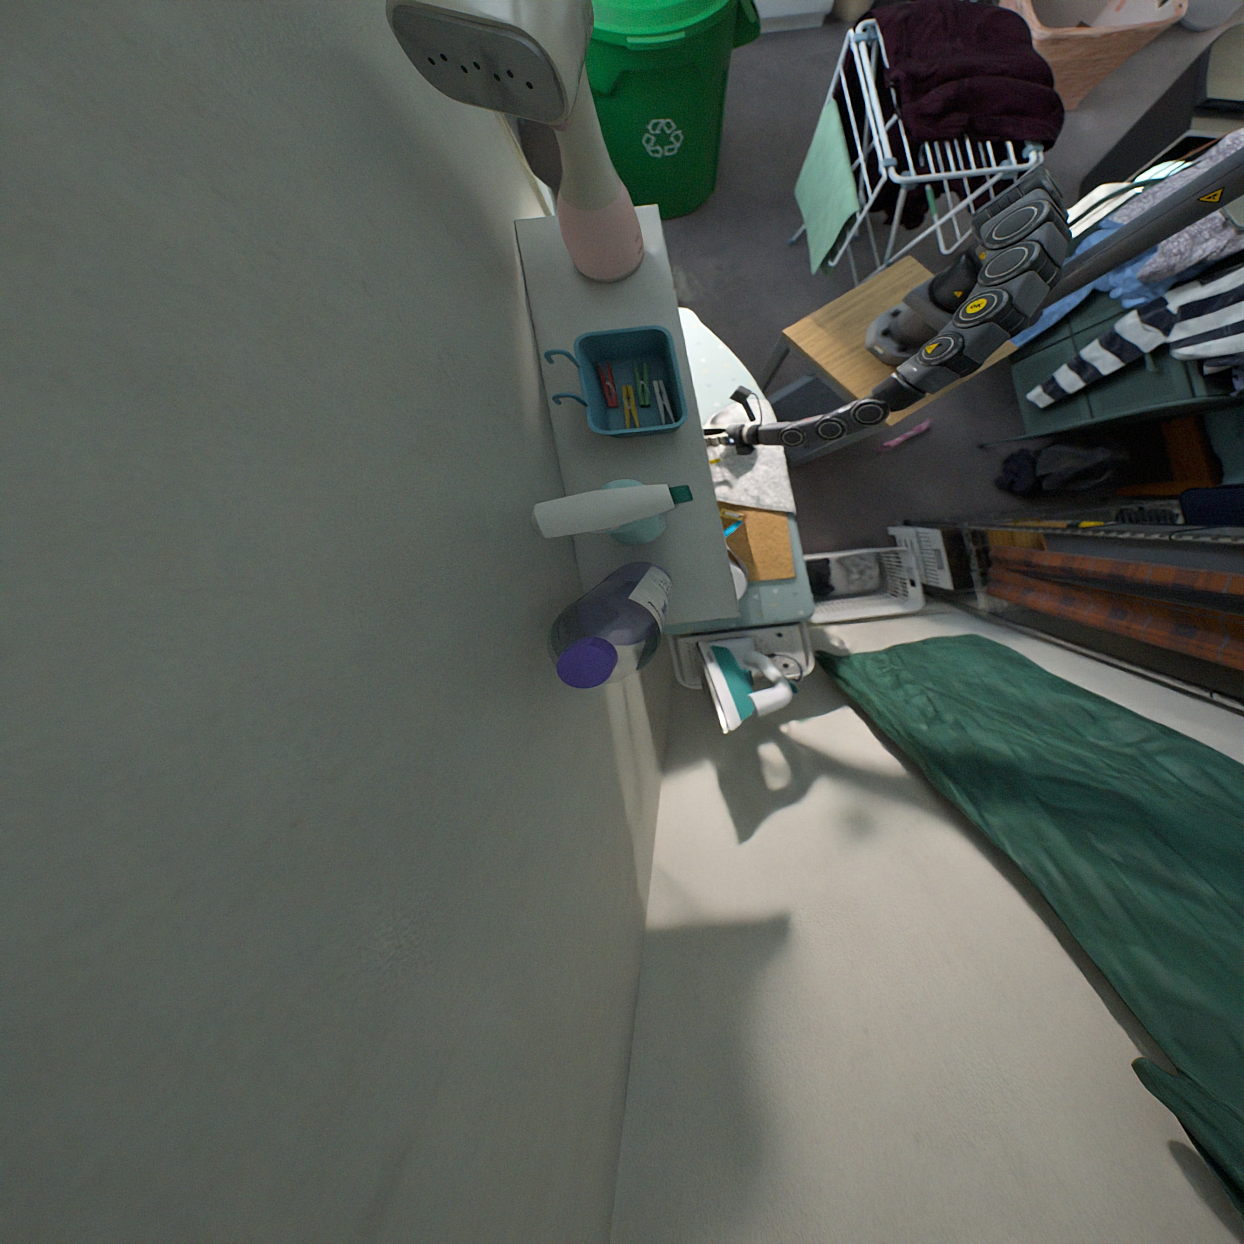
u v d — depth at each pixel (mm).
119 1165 84
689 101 1242
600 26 1026
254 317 148
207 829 108
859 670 947
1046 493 1673
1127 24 1403
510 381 378
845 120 1276
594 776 391
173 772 103
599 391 461
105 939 88
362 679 162
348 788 148
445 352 274
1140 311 1049
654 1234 259
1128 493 1626
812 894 470
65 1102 79
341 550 165
